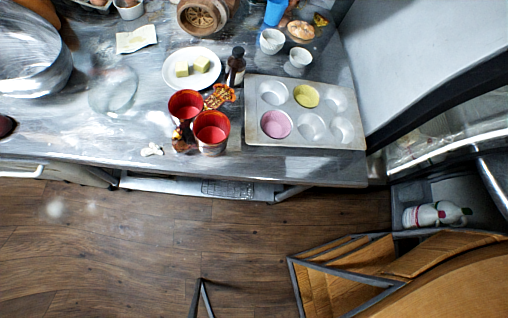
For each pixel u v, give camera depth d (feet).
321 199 4.763
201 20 1.711
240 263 4.077
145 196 4.122
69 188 3.777
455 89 1.108
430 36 1.280
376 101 2.016
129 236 3.815
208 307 3.607
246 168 1.579
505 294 1.354
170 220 4.084
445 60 1.175
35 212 3.497
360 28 2.198
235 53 1.410
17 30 1.400
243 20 2.047
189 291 3.720
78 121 1.434
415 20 1.402
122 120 1.513
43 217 3.496
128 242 3.773
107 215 3.831
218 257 4.041
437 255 1.581
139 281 3.570
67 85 1.500
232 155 1.589
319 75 1.975
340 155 1.752
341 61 2.112
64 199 3.684
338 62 2.096
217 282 3.881
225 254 4.082
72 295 3.215
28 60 1.471
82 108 1.471
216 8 1.554
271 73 1.873
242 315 3.733
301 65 1.888
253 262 4.125
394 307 1.169
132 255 3.710
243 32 1.984
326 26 2.283
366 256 2.953
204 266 3.937
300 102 1.815
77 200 3.751
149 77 1.660
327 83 1.963
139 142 1.492
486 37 1.029
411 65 1.462
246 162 1.592
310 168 1.668
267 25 2.080
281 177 1.608
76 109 1.457
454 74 1.130
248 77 1.678
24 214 3.460
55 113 1.410
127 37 1.740
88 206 3.779
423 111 1.366
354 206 4.858
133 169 1.483
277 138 1.595
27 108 1.381
